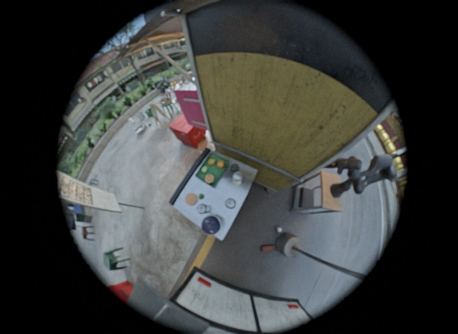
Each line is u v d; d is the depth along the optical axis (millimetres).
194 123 868
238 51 245
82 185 357
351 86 129
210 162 774
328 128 318
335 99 209
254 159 858
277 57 213
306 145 474
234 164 741
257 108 461
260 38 172
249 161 966
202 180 723
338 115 243
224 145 937
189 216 609
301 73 219
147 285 234
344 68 104
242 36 183
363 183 384
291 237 967
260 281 834
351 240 821
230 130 721
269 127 526
